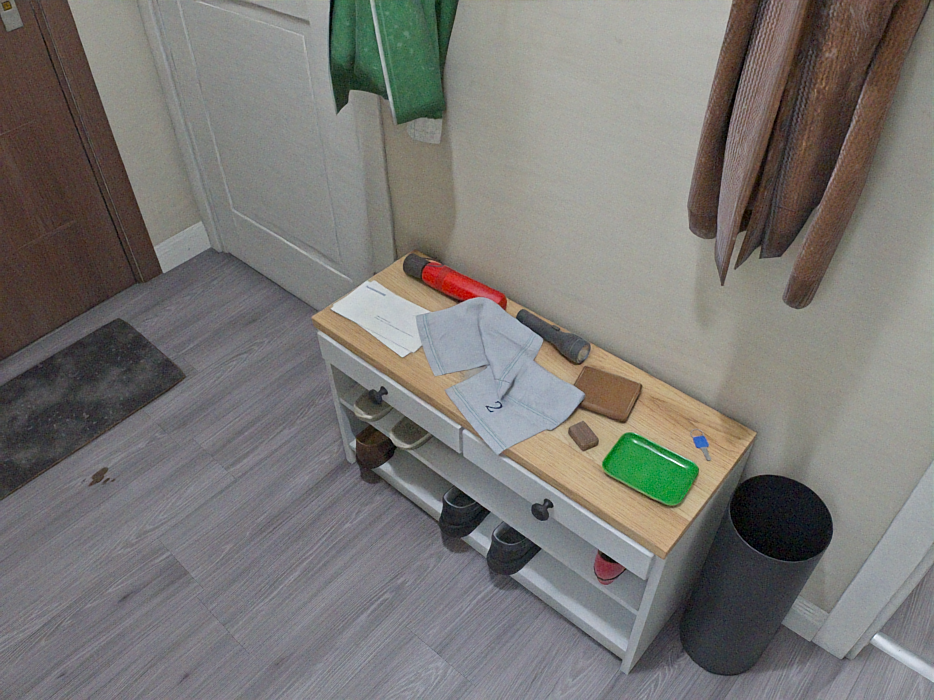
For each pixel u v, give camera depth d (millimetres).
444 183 1499
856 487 1179
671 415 1280
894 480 1118
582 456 1223
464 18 1227
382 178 1614
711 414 1278
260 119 1876
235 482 1793
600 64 1095
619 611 1440
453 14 1232
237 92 1883
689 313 1237
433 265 1525
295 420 1934
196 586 1588
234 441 1888
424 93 1224
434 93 1229
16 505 1752
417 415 1394
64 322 2235
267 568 1619
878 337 1013
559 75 1158
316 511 1726
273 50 1671
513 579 1583
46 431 1919
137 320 2249
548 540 1380
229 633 1507
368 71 1187
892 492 1133
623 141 1143
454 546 1647
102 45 1943
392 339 1439
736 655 1339
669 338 1300
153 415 1961
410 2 1124
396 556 1633
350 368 1488
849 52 726
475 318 1477
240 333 2190
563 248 1364
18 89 1830
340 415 1704
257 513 1726
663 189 1140
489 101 1292
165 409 1975
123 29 1967
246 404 1981
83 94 1953
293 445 1873
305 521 1707
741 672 1402
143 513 1731
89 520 1718
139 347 2150
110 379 2055
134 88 2071
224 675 1441
